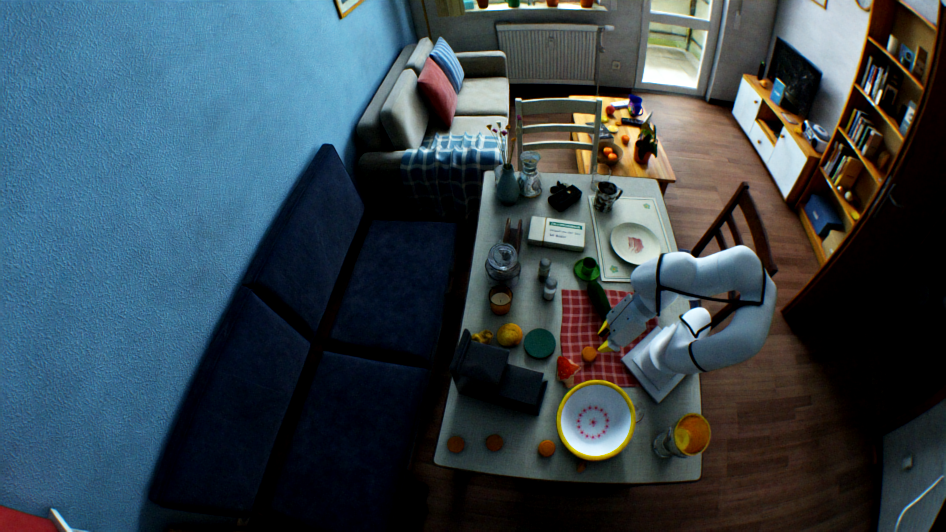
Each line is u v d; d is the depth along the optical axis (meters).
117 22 0.646
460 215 2.001
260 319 1.174
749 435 1.011
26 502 0.403
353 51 1.921
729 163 2.027
